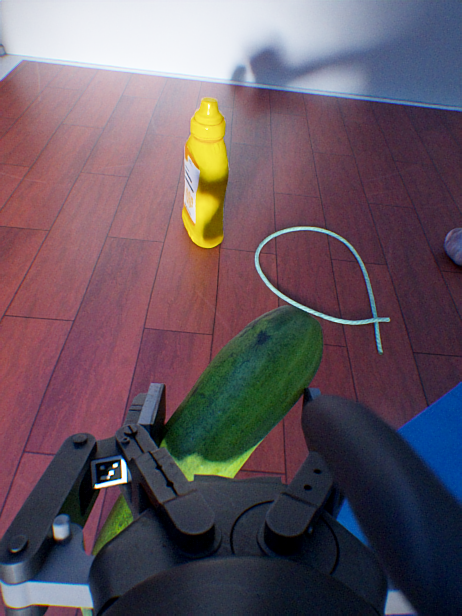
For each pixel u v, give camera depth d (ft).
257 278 1.696
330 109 2.873
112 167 2.140
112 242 1.760
